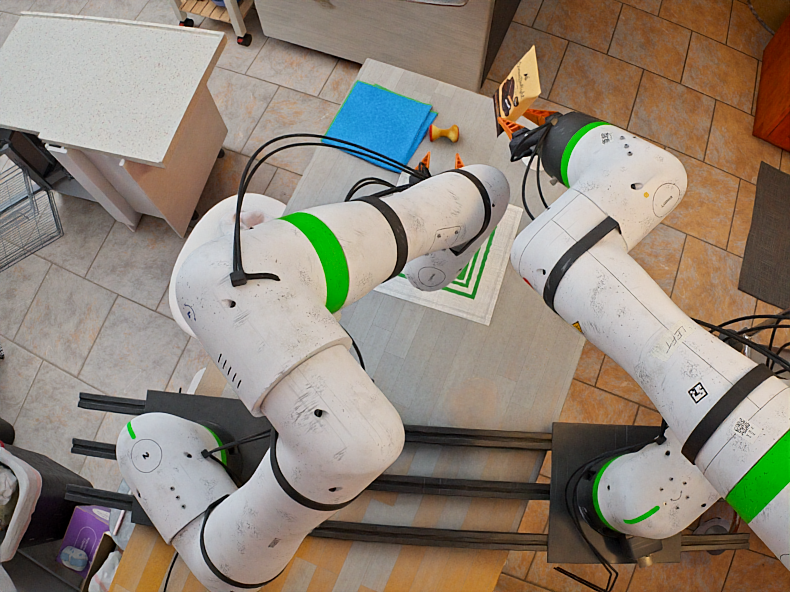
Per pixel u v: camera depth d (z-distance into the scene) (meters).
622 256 0.665
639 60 2.479
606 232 0.670
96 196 1.964
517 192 1.276
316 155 1.305
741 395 0.527
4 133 1.837
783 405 0.512
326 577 1.058
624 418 2.043
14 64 1.734
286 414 0.568
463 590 1.051
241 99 2.424
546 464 2.003
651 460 0.861
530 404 1.149
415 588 1.052
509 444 1.097
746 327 1.996
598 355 2.109
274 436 0.627
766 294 2.161
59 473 1.807
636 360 0.617
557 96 2.419
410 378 1.165
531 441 1.104
